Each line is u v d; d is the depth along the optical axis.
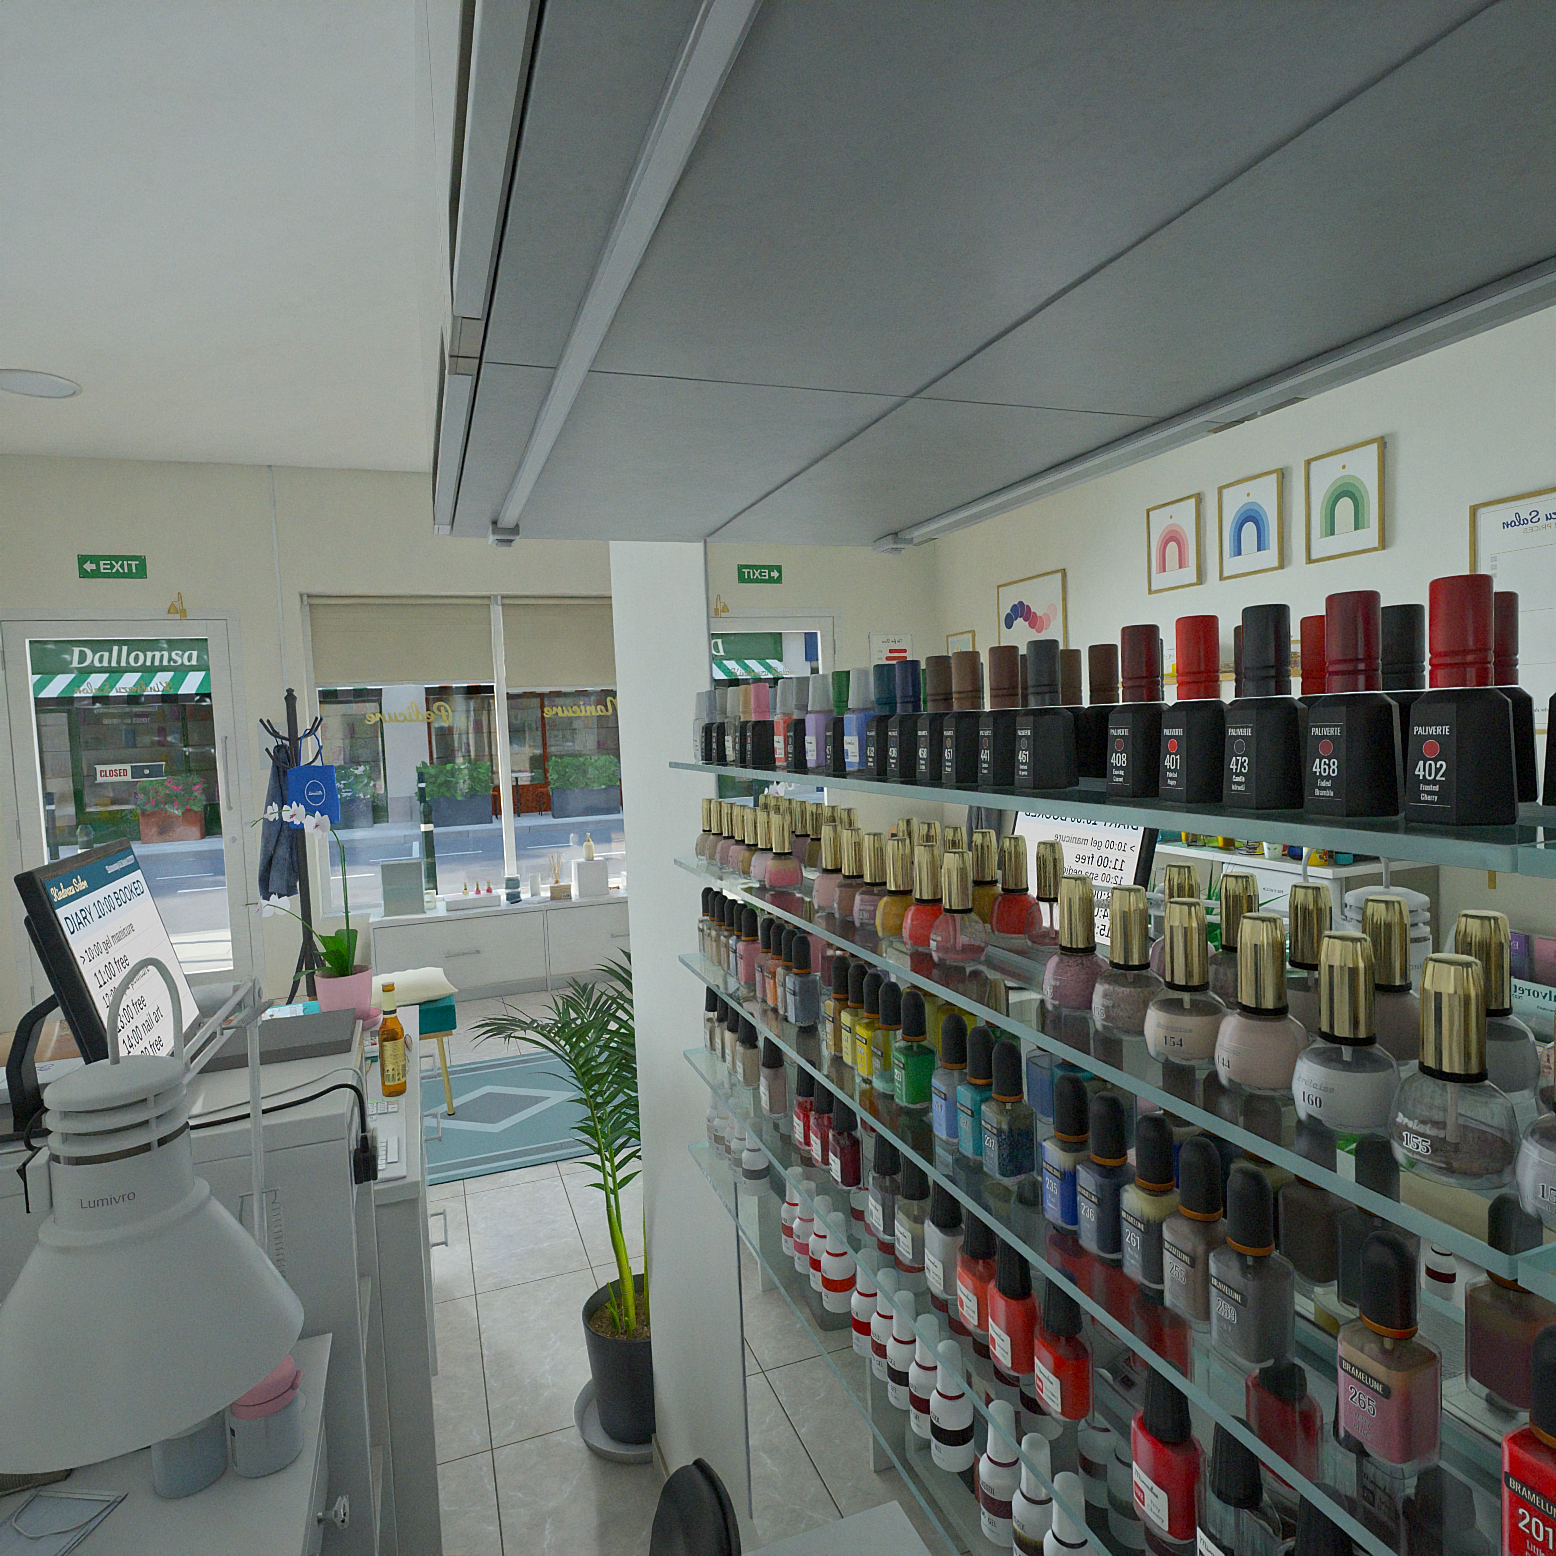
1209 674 0.419
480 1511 1.875
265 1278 0.633
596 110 0.373
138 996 1.216
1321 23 0.342
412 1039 2.349
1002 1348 0.587
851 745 0.743
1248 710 0.385
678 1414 1.737
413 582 5.545
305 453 5.078
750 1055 1.061
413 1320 1.614
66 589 4.976
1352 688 0.349
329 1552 1.190
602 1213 3.004
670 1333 1.759
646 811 1.682
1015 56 0.352
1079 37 0.344
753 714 0.969
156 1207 0.592
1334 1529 0.385
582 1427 2.081
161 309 3.333
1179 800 0.421
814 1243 0.888
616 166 0.410
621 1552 1.768
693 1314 1.582
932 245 0.492
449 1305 2.555
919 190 0.439
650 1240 1.881
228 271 3.086
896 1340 0.735
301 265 3.067
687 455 0.857
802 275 0.519
